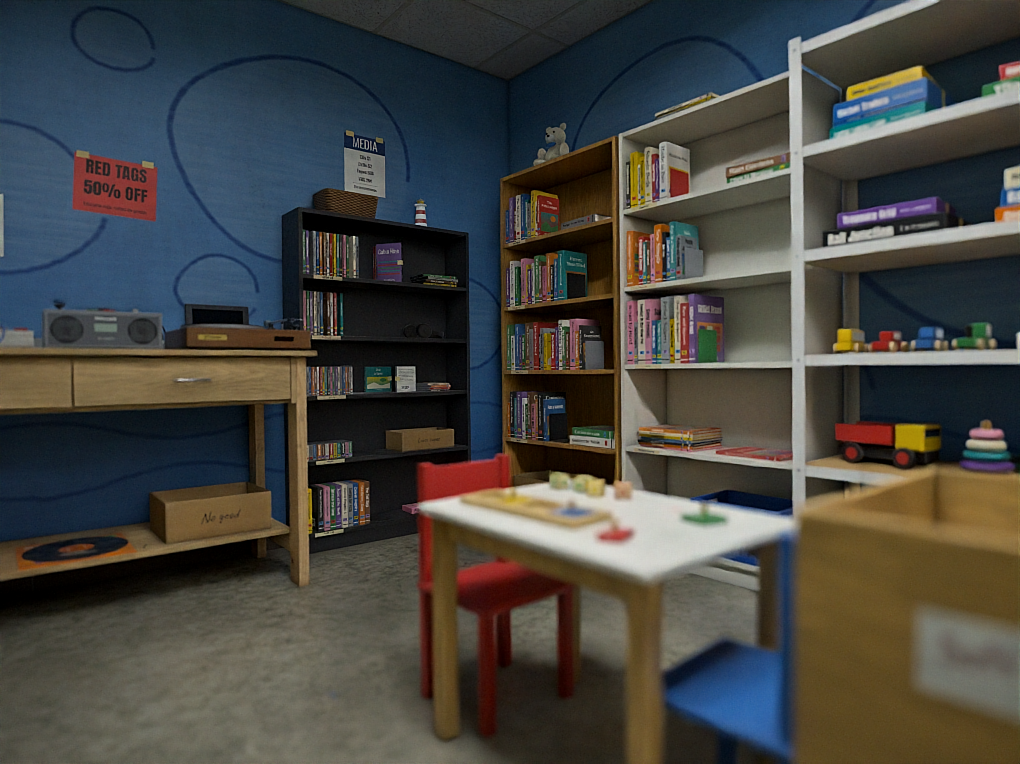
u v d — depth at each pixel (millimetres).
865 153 1947
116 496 2464
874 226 1883
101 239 2431
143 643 1856
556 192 3386
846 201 2247
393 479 3221
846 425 2030
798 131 1978
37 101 2300
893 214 1866
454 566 1369
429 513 1346
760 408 2516
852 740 695
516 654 1774
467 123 3513
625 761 1279
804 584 735
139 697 1544
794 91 1985
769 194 2381
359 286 3038
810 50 1955
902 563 655
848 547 697
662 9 2852
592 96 3187
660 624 953
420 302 3319
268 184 2832
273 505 2849
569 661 1530
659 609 951
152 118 2539
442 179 3411
